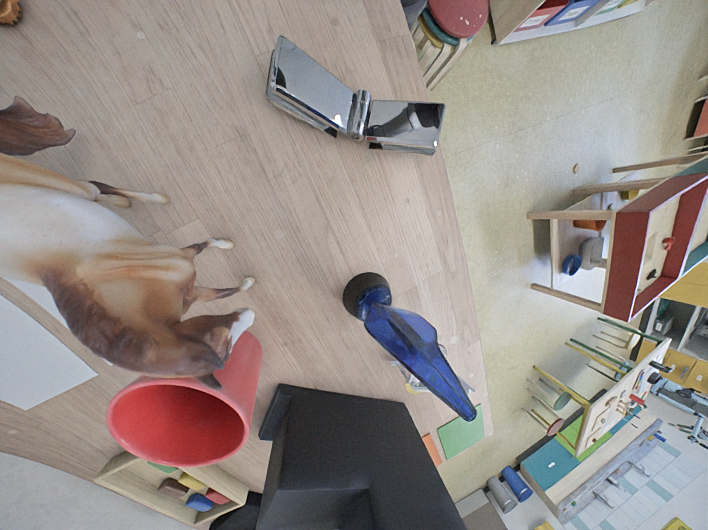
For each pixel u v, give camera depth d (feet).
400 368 0.847
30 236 0.195
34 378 0.536
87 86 0.399
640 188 3.507
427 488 0.609
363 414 0.818
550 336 6.404
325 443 0.625
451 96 3.353
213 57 0.453
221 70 0.467
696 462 7.062
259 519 0.499
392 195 0.686
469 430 1.264
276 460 0.577
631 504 6.818
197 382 0.386
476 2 1.851
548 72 3.666
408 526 0.480
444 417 1.156
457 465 7.470
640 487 7.052
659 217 3.083
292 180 0.594
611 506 6.957
